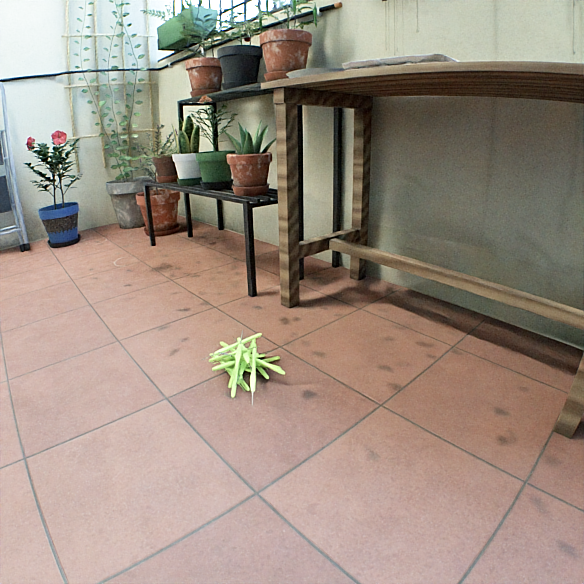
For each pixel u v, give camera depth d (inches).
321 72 32.35
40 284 51.91
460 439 24.17
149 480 21.34
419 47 37.27
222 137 70.11
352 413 27.37
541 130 30.94
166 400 28.73
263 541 17.81
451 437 24.43
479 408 26.96
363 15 40.78
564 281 33.31
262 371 31.54
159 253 64.15
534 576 14.22
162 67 79.63
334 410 27.75
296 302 44.16
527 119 31.60
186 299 46.42
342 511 19.55
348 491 20.86
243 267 56.71
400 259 38.13
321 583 15.50
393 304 44.34
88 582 14.53
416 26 36.54
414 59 24.72
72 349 35.31
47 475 20.69
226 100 64.82
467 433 24.64
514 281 37.52
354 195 47.59
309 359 34.17
